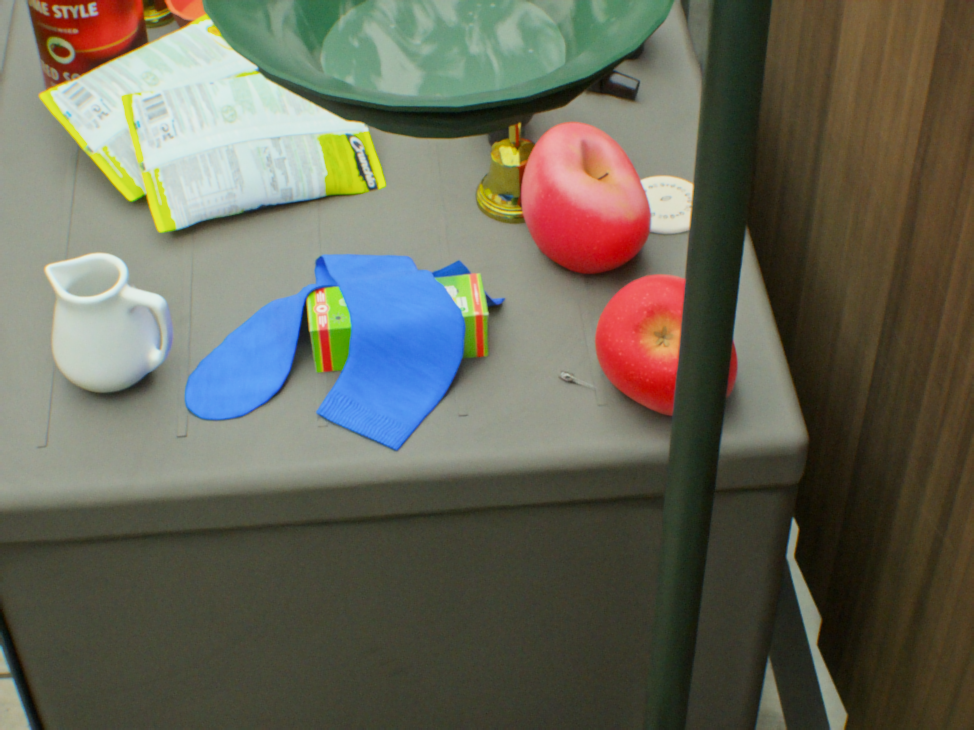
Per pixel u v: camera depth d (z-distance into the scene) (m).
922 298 1.152
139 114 1.228
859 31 1.247
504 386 1.120
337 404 1.104
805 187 1.446
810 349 1.470
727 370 0.834
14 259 1.207
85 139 1.243
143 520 1.081
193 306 1.173
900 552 1.233
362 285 1.126
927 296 1.143
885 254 1.236
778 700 1.640
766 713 1.630
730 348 0.824
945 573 1.124
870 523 1.320
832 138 1.336
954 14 1.029
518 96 0.610
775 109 1.529
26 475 1.073
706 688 1.288
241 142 1.219
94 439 1.093
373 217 1.232
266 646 1.204
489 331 1.154
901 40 1.143
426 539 1.137
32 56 1.369
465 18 0.715
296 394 1.117
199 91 1.234
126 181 1.235
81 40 1.269
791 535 1.582
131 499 1.069
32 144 1.294
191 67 1.280
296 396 1.116
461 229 1.222
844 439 1.384
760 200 1.612
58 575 1.131
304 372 1.130
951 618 1.127
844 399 1.368
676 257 1.200
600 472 1.088
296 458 1.080
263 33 0.656
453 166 1.269
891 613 1.271
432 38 0.706
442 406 1.109
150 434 1.095
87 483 1.069
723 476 1.101
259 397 1.111
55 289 1.070
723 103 0.717
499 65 0.693
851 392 1.350
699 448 0.865
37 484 1.068
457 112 0.628
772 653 1.657
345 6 0.719
